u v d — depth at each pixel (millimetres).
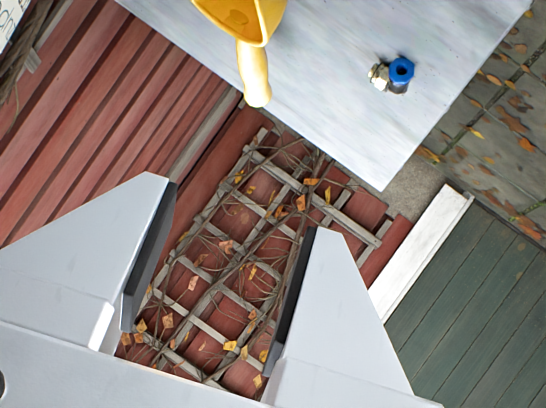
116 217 158
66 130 1843
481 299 3312
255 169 3246
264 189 3303
